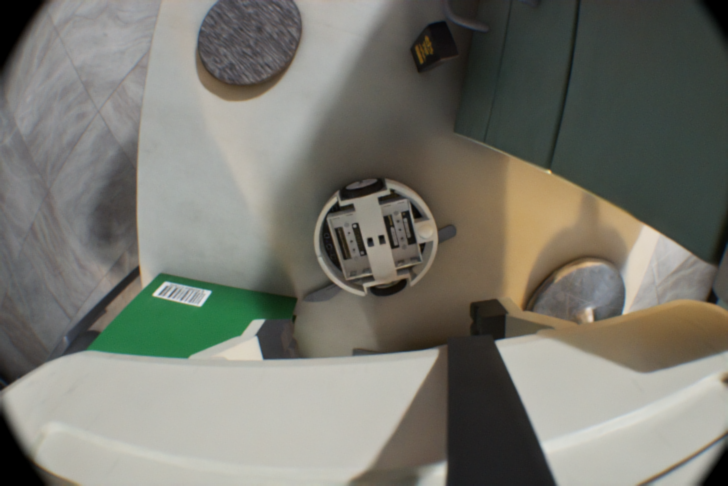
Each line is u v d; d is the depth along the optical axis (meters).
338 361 0.079
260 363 0.080
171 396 0.065
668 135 0.059
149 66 0.260
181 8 0.243
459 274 0.335
